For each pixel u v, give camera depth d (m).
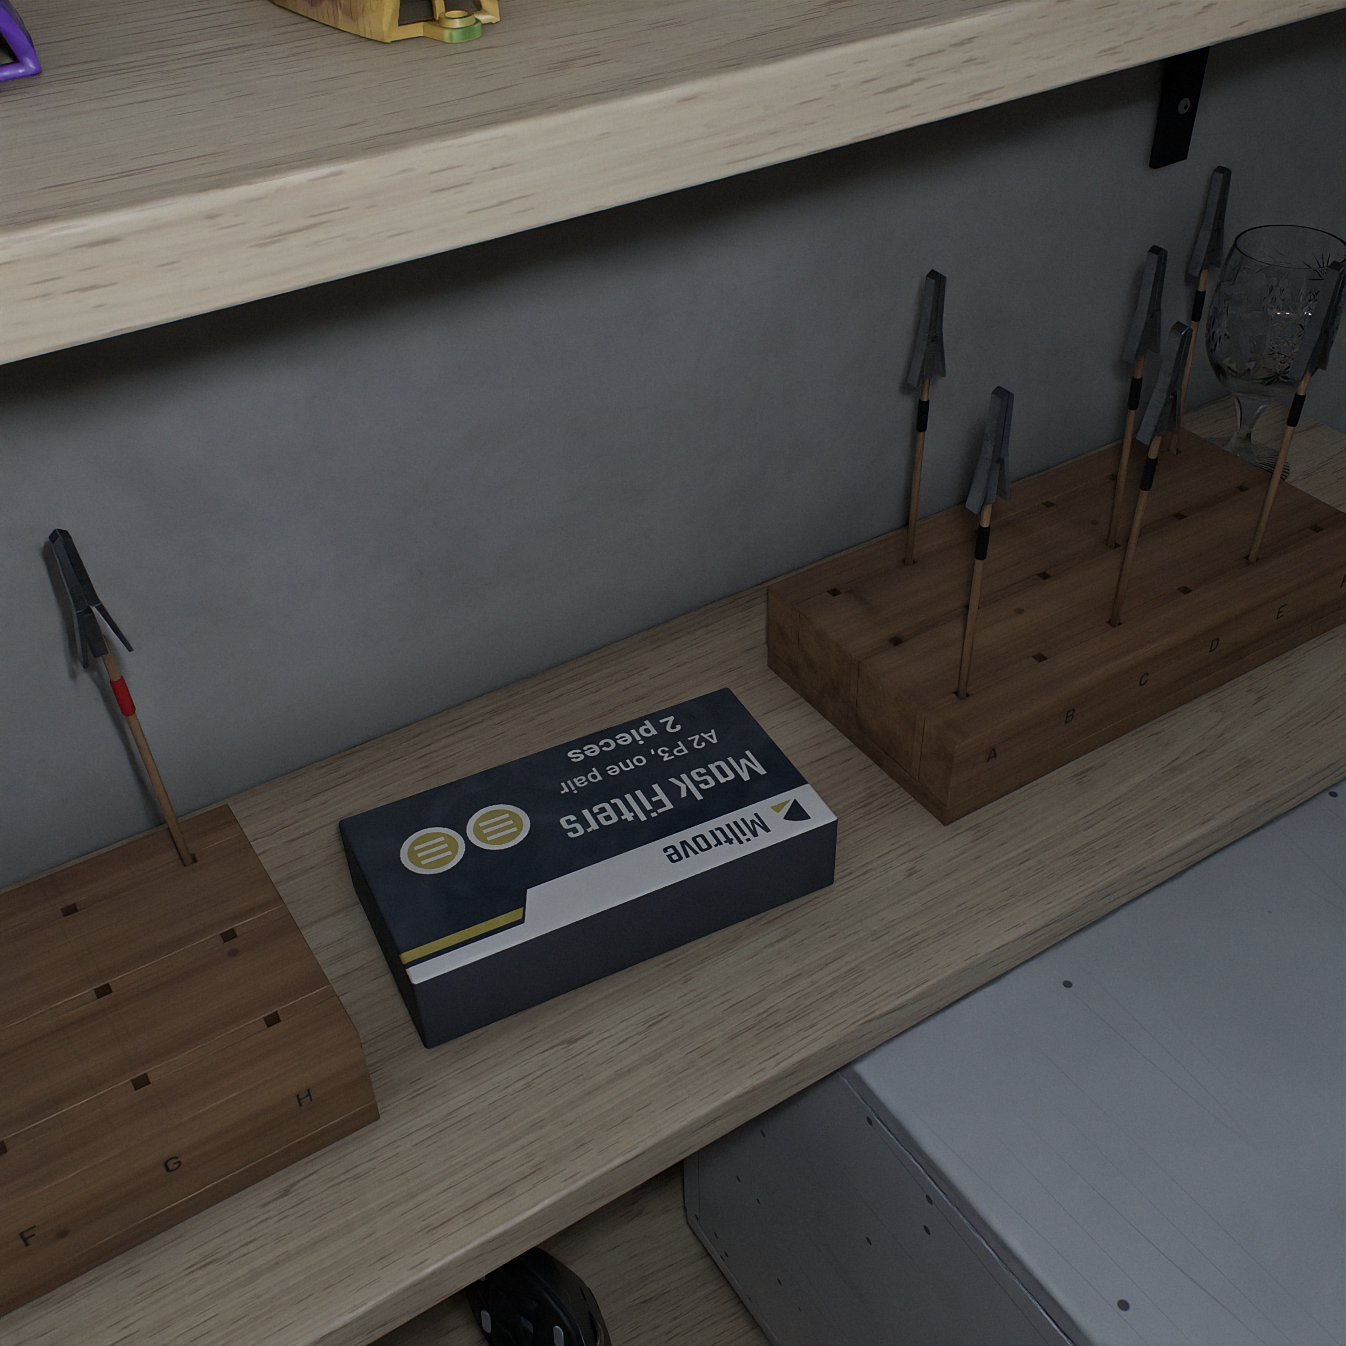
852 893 0.608
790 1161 0.747
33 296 0.253
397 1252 0.490
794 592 0.688
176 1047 0.495
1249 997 0.661
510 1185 0.508
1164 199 0.796
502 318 0.610
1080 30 0.350
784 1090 0.552
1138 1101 0.621
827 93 0.320
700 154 0.310
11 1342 0.471
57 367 0.522
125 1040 0.498
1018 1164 0.599
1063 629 0.661
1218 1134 0.608
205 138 0.281
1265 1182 0.591
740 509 0.746
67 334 0.259
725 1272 0.915
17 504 0.540
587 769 0.611
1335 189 0.874
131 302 0.262
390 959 0.568
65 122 0.289
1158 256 0.616
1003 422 0.533
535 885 0.561
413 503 0.635
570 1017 0.562
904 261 0.716
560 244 0.606
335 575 0.632
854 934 0.591
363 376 0.589
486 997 0.549
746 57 0.312
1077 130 0.733
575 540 0.696
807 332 0.706
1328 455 0.865
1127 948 0.684
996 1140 0.608
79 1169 0.461
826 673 0.676
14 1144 0.469
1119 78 0.730
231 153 0.274
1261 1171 0.595
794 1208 0.767
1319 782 0.671
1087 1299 0.555
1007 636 0.658
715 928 0.590
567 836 0.581
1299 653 0.723
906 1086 0.629
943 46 0.330
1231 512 0.731
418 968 0.531
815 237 0.678
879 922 0.595
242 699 0.641
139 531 0.572
